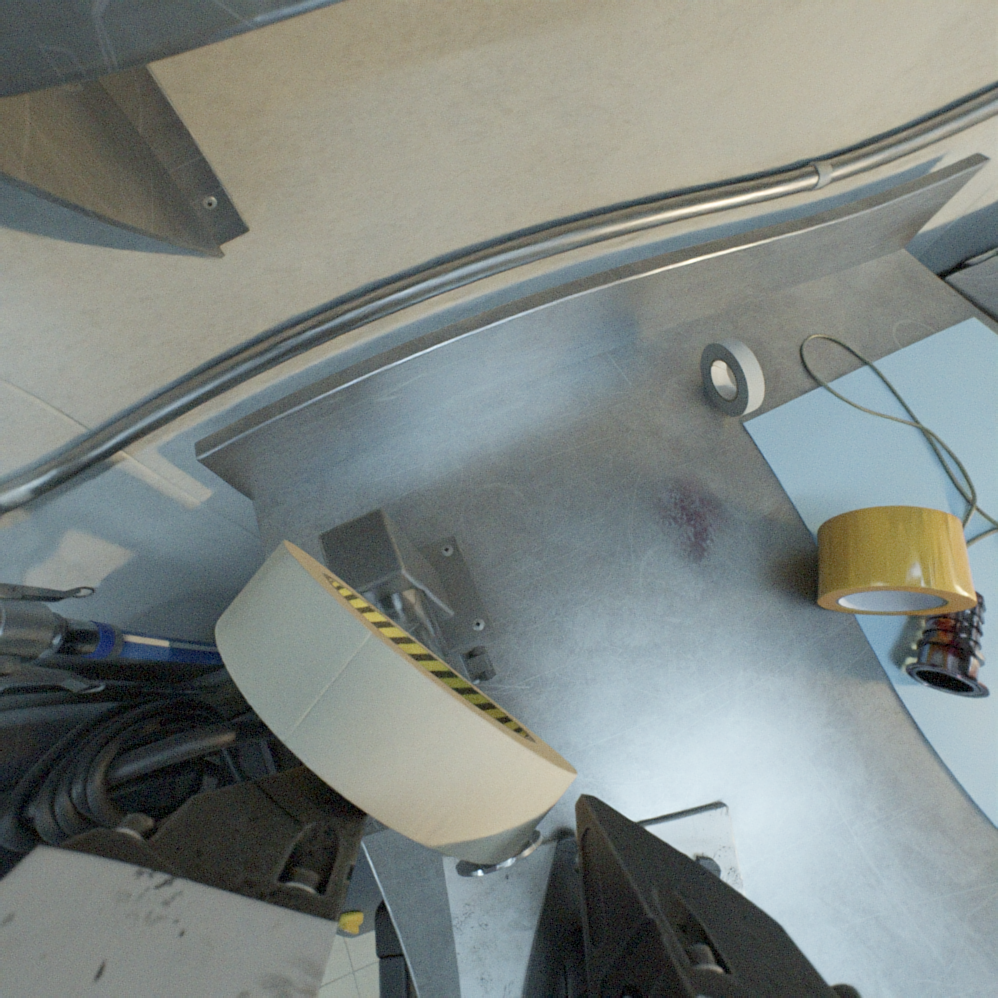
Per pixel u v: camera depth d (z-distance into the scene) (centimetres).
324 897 5.9
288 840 6.9
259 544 62.4
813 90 31.0
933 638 32.2
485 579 41.2
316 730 8.9
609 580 40.3
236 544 59.6
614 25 22.6
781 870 30.4
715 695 36.0
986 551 37.1
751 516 41.0
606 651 38.2
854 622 36.5
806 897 29.6
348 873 7.1
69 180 12.0
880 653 35.1
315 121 21.7
